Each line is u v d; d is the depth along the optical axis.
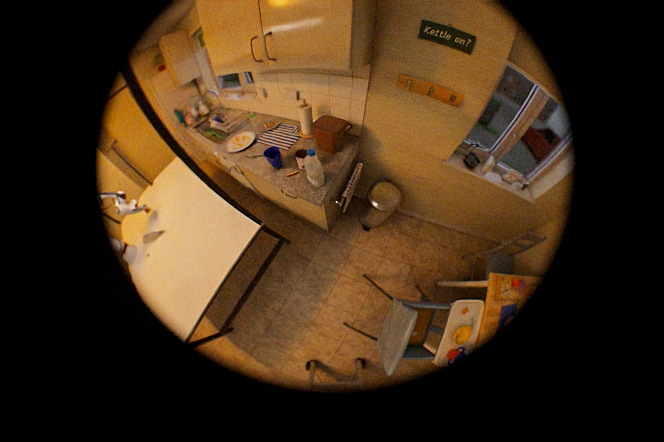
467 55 0.369
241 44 0.460
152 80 0.755
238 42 0.453
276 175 0.794
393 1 0.334
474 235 1.243
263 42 0.395
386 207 1.021
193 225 0.683
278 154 0.753
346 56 0.392
